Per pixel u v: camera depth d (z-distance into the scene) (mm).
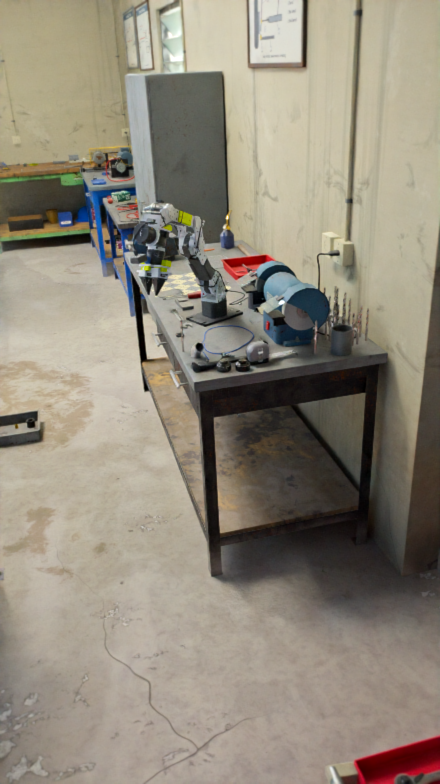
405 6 1904
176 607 2417
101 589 2518
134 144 4471
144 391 4038
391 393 2353
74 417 3782
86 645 2276
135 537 2788
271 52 2967
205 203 4051
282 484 2744
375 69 2120
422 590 2441
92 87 7461
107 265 6709
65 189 7853
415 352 2144
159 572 2588
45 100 7397
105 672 2171
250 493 2696
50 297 5831
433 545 2477
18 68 7199
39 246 7572
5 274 6567
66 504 3023
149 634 2308
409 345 2175
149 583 2535
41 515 2956
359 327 2409
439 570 2519
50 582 2565
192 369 2204
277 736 1939
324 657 2186
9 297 5882
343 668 2144
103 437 3561
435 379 2140
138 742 1942
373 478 2617
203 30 4050
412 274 2088
